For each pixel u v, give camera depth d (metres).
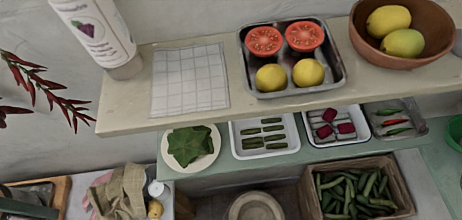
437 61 0.460
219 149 0.742
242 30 0.492
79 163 1.062
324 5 0.500
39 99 0.655
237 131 0.780
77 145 0.912
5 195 1.000
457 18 0.503
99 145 0.933
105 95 0.476
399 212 1.341
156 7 0.460
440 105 0.974
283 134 0.751
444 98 0.925
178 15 0.481
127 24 0.485
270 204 1.331
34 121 0.742
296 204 1.795
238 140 0.767
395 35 0.416
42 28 0.471
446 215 1.088
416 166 1.231
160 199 0.996
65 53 0.530
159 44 0.526
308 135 0.715
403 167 1.329
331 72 0.461
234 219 1.304
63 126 0.786
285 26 0.501
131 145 0.966
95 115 0.752
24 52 0.515
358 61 0.472
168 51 0.510
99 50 0.409
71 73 0.585
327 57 0.474
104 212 0.969
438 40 0.431
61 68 0.567
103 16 0.370
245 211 1.452
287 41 0.468
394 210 1.400
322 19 0.486
